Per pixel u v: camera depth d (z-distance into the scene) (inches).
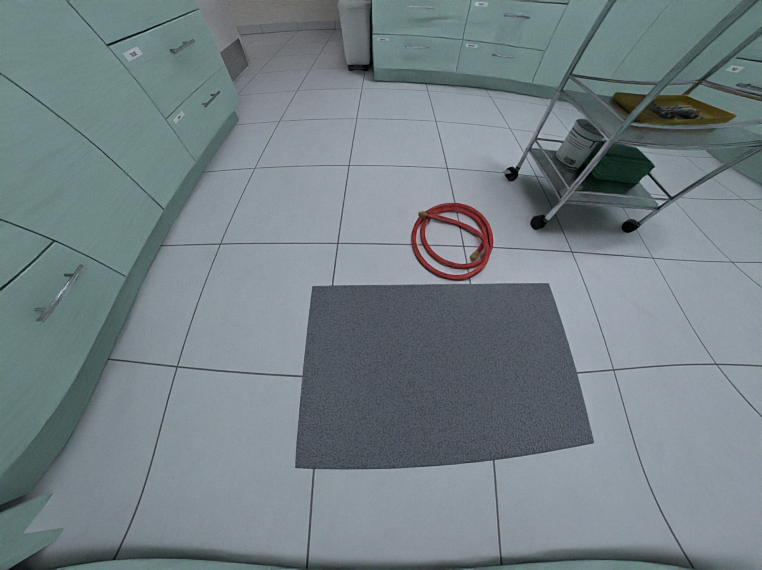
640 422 21.12
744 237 34.36
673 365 23.90
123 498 17.68
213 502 18.00
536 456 20.18
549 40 43.53
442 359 24.33
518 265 30.12
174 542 16.48
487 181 37.71
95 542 16.44
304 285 28.31
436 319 26.33
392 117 46.87
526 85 54.54
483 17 41.21
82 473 18.42
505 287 28.30
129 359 23.54
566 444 20.34
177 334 25.14
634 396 22.38
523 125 47.85
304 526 17.59
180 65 28.03
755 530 17.59
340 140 42.44
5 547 15.97
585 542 16.77
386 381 23.29
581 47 20.53
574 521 17.48
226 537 16.84
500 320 26.34
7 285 15.22
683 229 34.95
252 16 81.75
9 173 15.32
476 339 25.32
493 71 50.86
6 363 15.27
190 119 31.38
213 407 21.83
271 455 20.16
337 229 32.30
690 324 26.43
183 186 34.34
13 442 15.76
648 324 26.39
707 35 13.19
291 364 24.09
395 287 28.07
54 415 18.71
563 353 24.57
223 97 38.06
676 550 16.69
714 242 33.68
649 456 19.64
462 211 33.56
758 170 42.13
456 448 20.52
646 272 30.23
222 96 37.74
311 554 16.61
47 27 17.34
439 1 39.44
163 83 25.96
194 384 22.74
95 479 18.23
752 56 43.37
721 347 24.95
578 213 35.20
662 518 17.50
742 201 39.12
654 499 18.07
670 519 17.49
